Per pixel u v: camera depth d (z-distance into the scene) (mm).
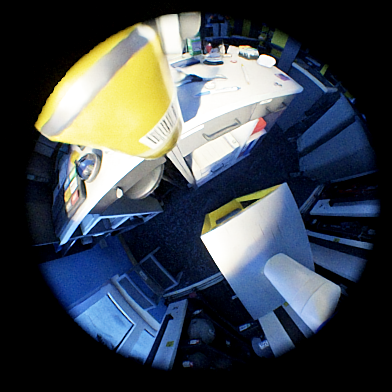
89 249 521
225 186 1011
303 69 316
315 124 579
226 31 1035
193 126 223
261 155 1031
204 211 993
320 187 928
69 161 225
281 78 219
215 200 1000
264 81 216
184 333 480
